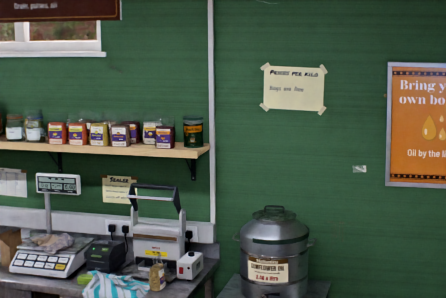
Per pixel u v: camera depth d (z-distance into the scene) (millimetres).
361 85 3611
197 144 3745
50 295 3805
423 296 3719
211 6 3709
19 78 4104
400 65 3530
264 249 3501
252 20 3695
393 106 3581
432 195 3615
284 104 3729
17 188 4237
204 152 3891
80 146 3803
